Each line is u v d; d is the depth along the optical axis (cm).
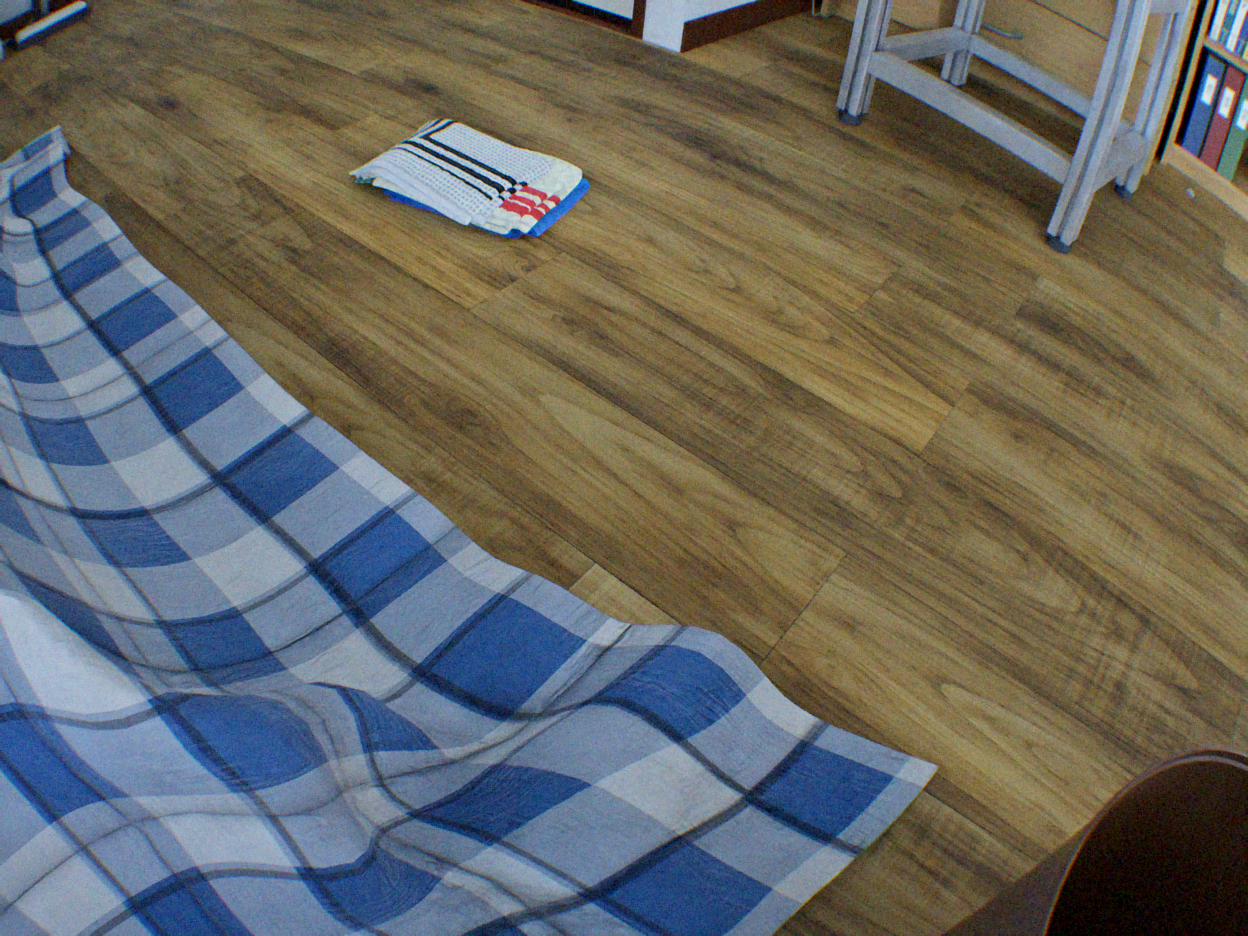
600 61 140.3
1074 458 84.6
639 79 136.1
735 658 59.1
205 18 156.2
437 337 88.2
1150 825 36.5
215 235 98.4
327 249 97.3
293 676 56.1
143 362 77.8
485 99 126.8
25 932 32.9
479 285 94.5
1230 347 105.0
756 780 55.6
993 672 66.4
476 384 84.0
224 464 70.3
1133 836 37.6
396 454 77.1
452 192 99.5
